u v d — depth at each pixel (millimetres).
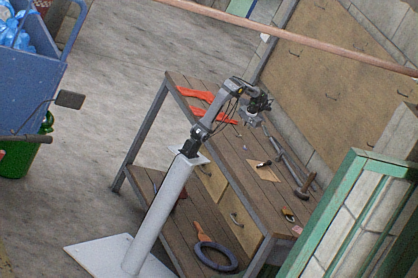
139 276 6221
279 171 6144
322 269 3943
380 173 3579
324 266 3935
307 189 6102
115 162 7271
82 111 7694
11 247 5945
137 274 6227
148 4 10129
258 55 6953
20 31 5496
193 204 6779
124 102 8117
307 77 6459
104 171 7103
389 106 5835
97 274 6057
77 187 6784
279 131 6614
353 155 3517
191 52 9571
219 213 6827
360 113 6014
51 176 6760
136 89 8407
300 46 6573
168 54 9298
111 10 9591
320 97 6324
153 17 9897
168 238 6305
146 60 8978
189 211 6682
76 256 6117
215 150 6060
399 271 3692
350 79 6138
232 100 6712
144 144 7678
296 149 6446
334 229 3929
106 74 8401
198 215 6688
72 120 7513
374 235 3841
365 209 3662
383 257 3916
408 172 3618
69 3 8245
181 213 6617
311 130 6332
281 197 5865
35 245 6059
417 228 3624
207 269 6202
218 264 6229
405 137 3723
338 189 3553
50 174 6776
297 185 6080
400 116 3763
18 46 5378
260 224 5610
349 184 3558
